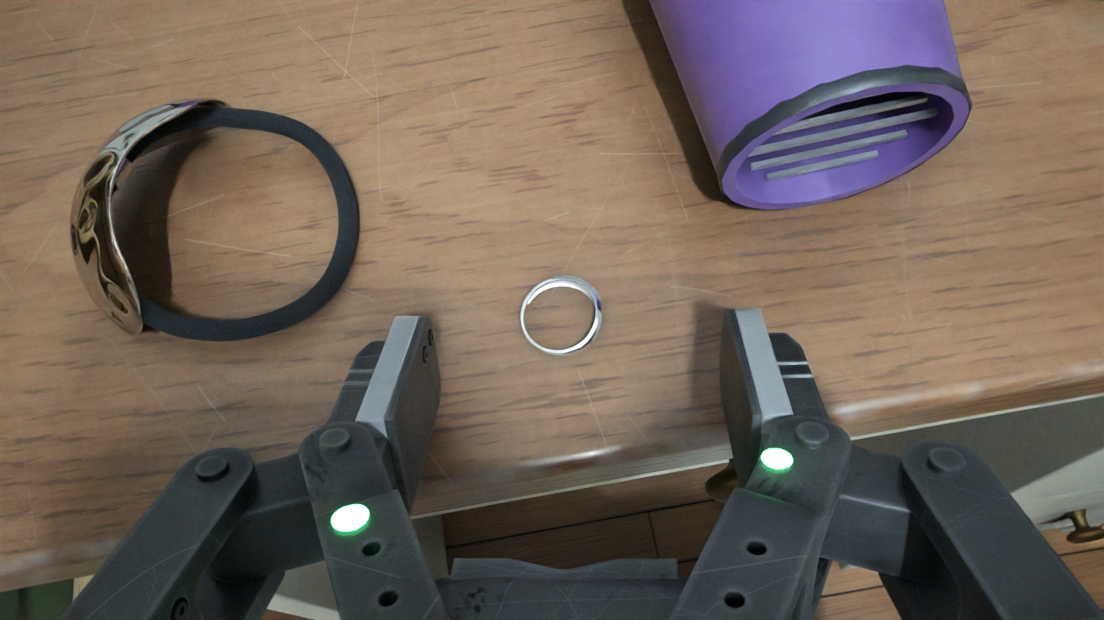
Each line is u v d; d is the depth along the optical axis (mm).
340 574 108
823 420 136
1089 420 415
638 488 922
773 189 206
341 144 226
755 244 205
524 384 195
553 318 201
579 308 202
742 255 204
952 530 115
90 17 251
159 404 200
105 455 196
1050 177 207
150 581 116
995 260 199
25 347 209
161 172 227
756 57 170
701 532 898
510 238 211
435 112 228
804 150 211
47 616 797
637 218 211
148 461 195
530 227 212
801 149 211
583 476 195
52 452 197
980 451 530
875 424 195
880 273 200
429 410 174
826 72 162
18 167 231
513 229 212
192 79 239
